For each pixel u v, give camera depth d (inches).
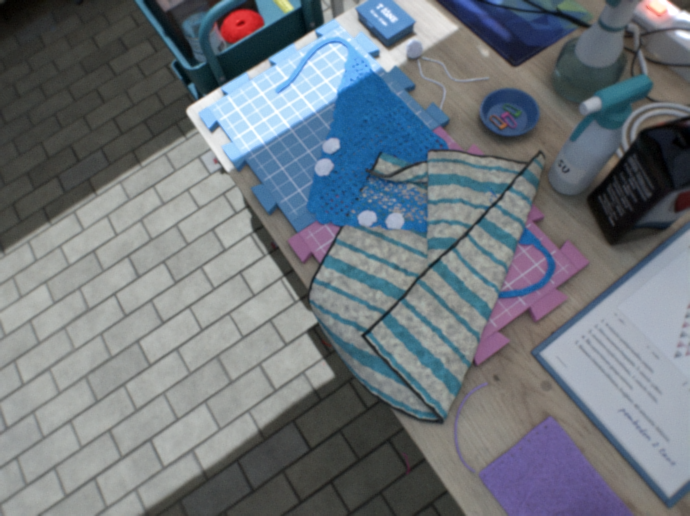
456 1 31.21
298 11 32.13
